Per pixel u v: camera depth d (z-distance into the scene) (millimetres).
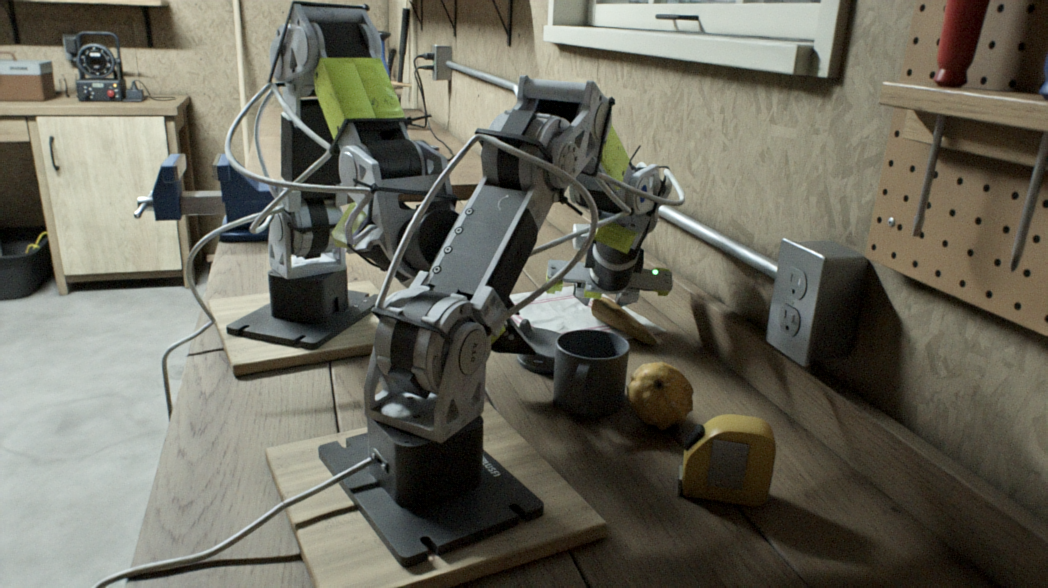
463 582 565
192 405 801
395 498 614
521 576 577
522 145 661
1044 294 536
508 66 1883
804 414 806
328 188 690
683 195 822
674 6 1189
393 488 613
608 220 816
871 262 731
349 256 1305
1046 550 546
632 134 1225
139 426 2479
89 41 3631
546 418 806
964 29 541
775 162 866
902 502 679
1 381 2728
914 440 673
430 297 605
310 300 947
